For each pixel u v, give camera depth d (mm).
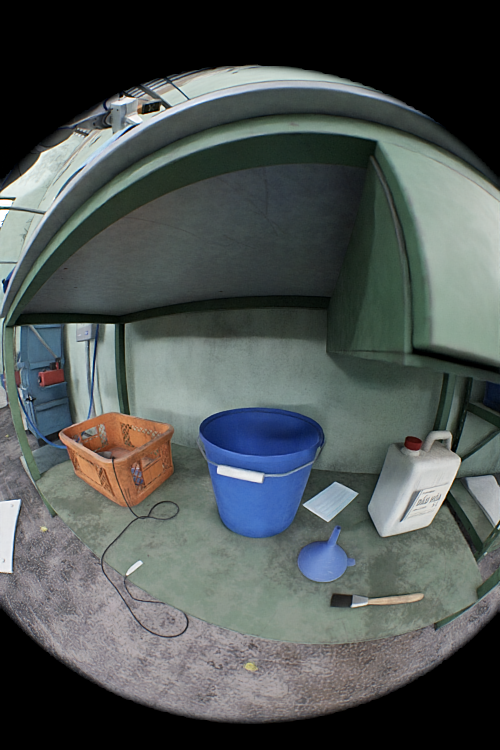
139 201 99
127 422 722
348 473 670
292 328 682
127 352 928
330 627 166
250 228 220
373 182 59
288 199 149
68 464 573
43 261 127
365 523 423
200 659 151
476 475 518
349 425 692
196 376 831
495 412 332
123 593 291
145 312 752
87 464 460
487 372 56
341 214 160
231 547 381
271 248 281
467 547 197
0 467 501
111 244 204
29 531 306
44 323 442
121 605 249
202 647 190
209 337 778
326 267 337
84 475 500
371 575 262
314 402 714
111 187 78
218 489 404
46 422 968
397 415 628
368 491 554
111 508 434
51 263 137
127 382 969
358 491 562
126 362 944
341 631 150
